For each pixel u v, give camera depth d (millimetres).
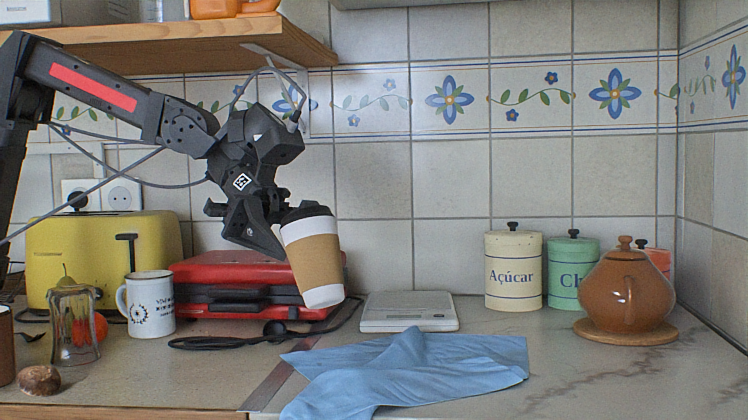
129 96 890
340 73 1341
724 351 947
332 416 752
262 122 873
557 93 1285
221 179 881
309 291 759
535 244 1202
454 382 827
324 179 1365
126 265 1224
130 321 1093
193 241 1418
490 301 1232
